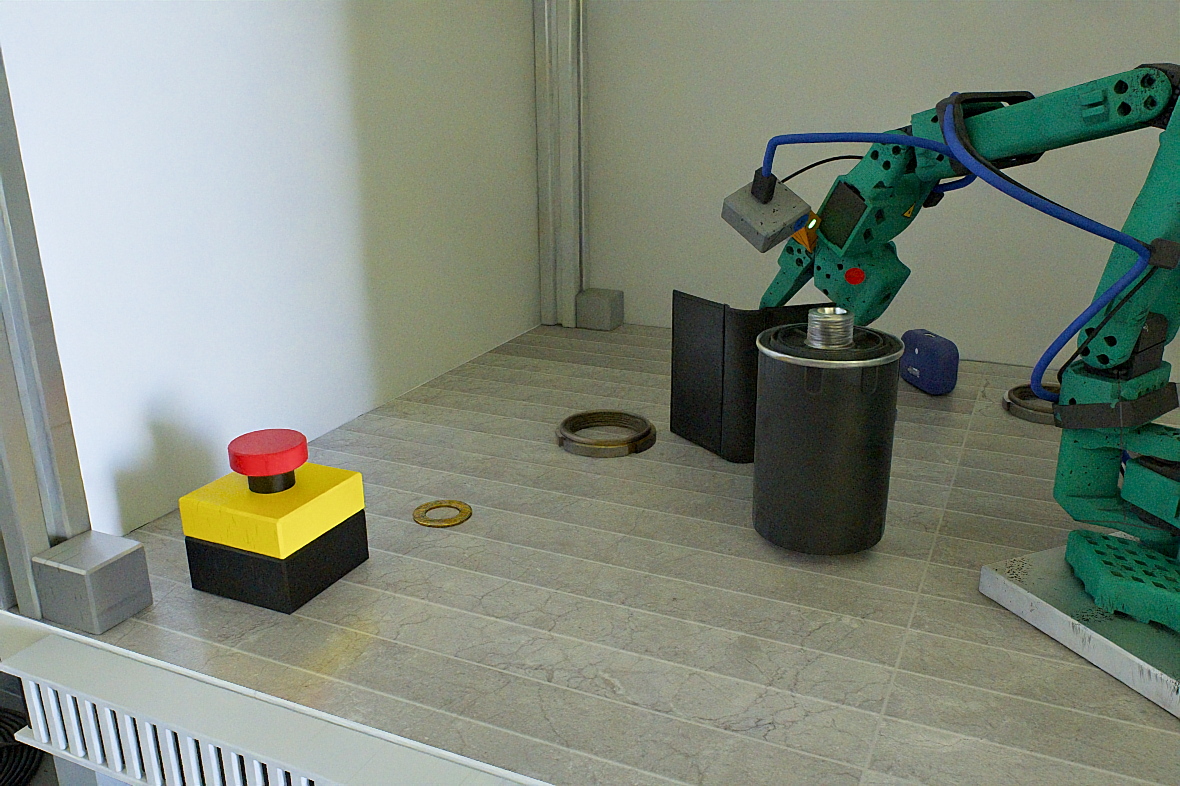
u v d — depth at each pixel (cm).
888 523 61.0
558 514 62.5
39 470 51.0
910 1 86.0
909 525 60.7
